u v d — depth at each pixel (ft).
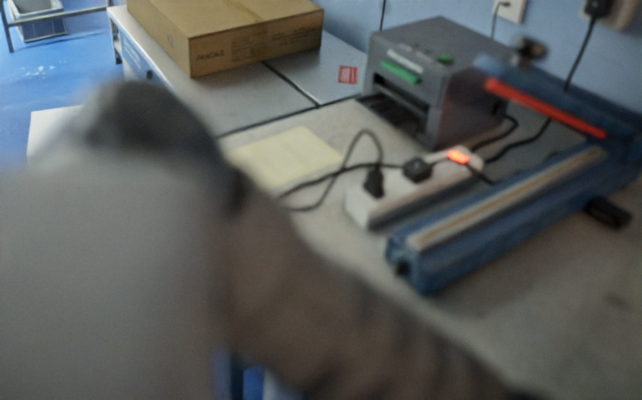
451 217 2.396
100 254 0.527
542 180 2.591
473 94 3.120
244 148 3.295
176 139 0.953
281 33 4.764
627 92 3.081
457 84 3.000
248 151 3.267
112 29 10.032
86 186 0.620
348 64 4.725
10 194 0.610
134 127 0.903
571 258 2.449
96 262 0.518
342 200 2.867
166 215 0.575
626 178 2.792
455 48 3.232
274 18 4.684
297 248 1.052
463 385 1.059
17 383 0.406
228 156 1.077
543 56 1.964
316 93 4.276
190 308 0.486
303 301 1.003
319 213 2.781
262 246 0.962
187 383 0.426
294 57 4.871
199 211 0.597
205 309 0.509
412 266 2.269
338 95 4.242
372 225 2.679
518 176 2.710
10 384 0.405
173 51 4.779
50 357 0.427
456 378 1.062
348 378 1.000
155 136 0.904
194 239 0.558
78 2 13.417
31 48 10.988
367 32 5.215
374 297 1.079
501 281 2.350
